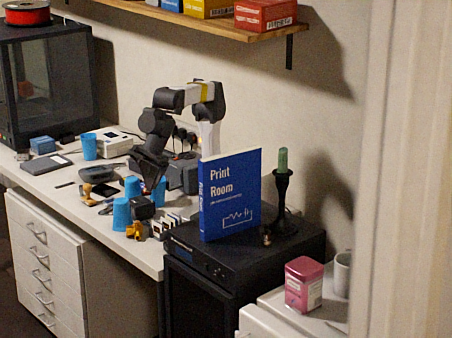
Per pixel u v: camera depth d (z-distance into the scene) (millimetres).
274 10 2143
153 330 3043
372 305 1027
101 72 3305
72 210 2513
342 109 2228
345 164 2279
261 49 2439
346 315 1813
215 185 1962
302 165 2432
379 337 1033
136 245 2284
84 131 3186
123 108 3240
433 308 1035
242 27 2177
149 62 2982
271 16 2141
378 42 913
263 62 2448
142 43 2984
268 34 2145
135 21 2981
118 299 2867
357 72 2145
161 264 2177
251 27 2151
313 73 2283
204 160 1926
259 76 2482
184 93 2058
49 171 2816
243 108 2593
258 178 2038
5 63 2865
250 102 2554
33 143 2982
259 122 2545
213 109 2234
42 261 2963
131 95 3158
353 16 2103
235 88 2598
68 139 3086
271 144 2526
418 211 935
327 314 1817
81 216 2470
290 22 2210
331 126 2282
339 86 2213
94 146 2891
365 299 1052
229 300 1891
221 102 2247
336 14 2150
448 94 881
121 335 2935
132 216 2435
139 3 2555
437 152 905
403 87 887
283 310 1834
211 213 1987
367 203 999
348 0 2103
